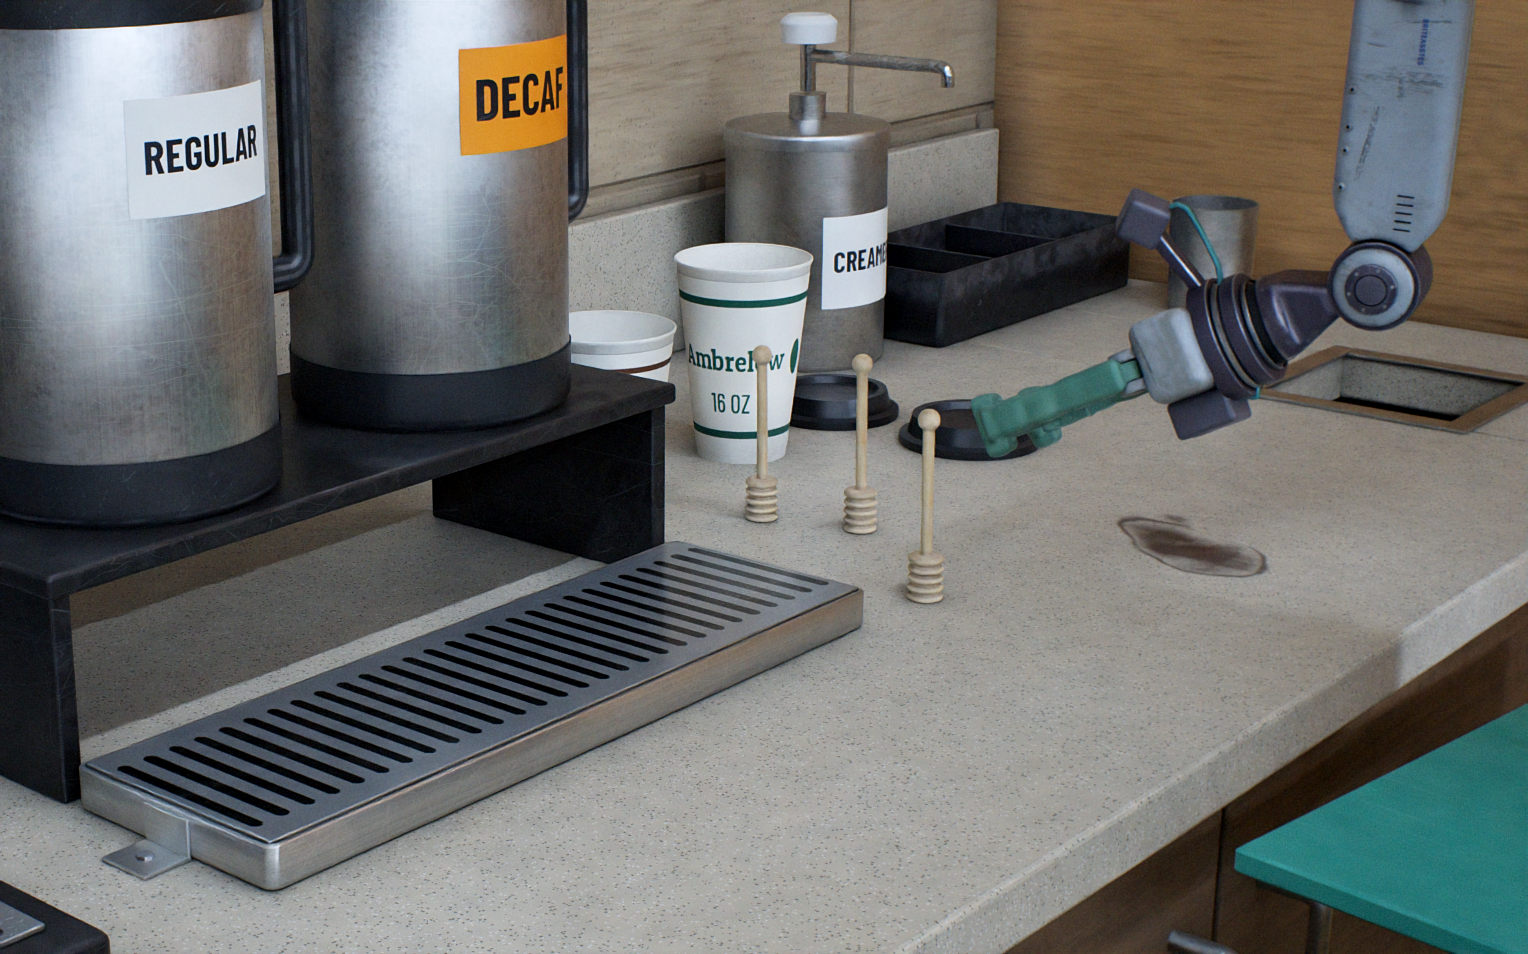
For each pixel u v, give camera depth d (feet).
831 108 6.837
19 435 3.866
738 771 3.849
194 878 3.542
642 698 4.006
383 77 4.185
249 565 4.877
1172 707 4.039
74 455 3.838
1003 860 3.517
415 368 4.320
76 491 3.851
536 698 3.960
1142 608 4.494
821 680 4.205
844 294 6.143
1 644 3.823
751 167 6.119
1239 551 4.783
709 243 6.450
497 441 4.328
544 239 4.356
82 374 3.798
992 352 6.348
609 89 6.157
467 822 3.699
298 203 4.238
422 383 4.323
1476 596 4.555
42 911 3.232
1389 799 3.767
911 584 4.569
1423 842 3.617
